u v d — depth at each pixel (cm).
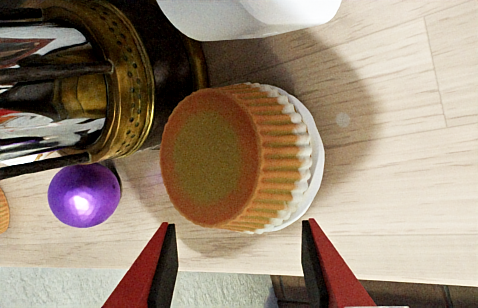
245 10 13.0
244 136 16.4
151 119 21.5
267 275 144.8
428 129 17.5
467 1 15.9
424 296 116.4
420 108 17.5
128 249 31.3
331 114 19.8
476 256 17.6
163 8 14.0
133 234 30.6
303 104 20.5
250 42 21.4
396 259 19.6
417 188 18.3
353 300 9.5
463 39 16.2
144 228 29.7
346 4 18.3
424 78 17.2
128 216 30.5
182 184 18.5
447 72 16.7
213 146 17.4
